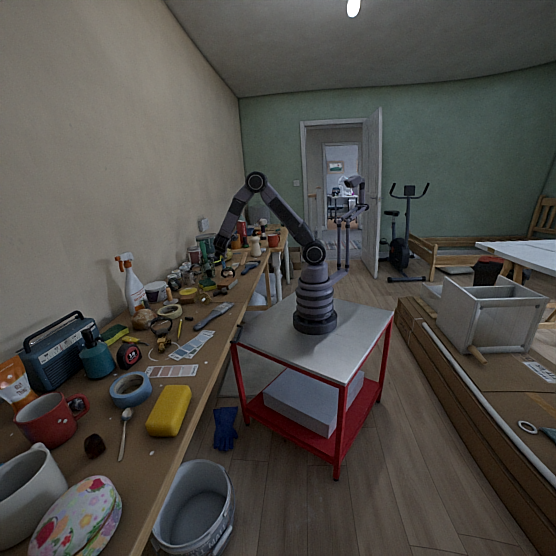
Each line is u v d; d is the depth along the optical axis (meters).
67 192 0.848
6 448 0.508
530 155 3.220
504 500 0.929
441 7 1.756
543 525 0.803
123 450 0.482
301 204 3.807
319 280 1.068
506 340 1.339
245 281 1.358
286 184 3.719
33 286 0.728
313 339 1.086
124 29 1.145
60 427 0.493
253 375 1.773
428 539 0.856
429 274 3.043
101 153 1.004
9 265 0.667
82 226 0.917
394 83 3.025
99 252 1.006
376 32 1.943
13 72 0.706
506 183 3.374
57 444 0.494
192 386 0.661
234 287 1.291
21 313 0.693
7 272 0.662
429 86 3.048
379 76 2.799
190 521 0.946
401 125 3.257
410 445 1.181
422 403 1.411
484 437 1.033
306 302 1.093
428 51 2.287
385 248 3.924
